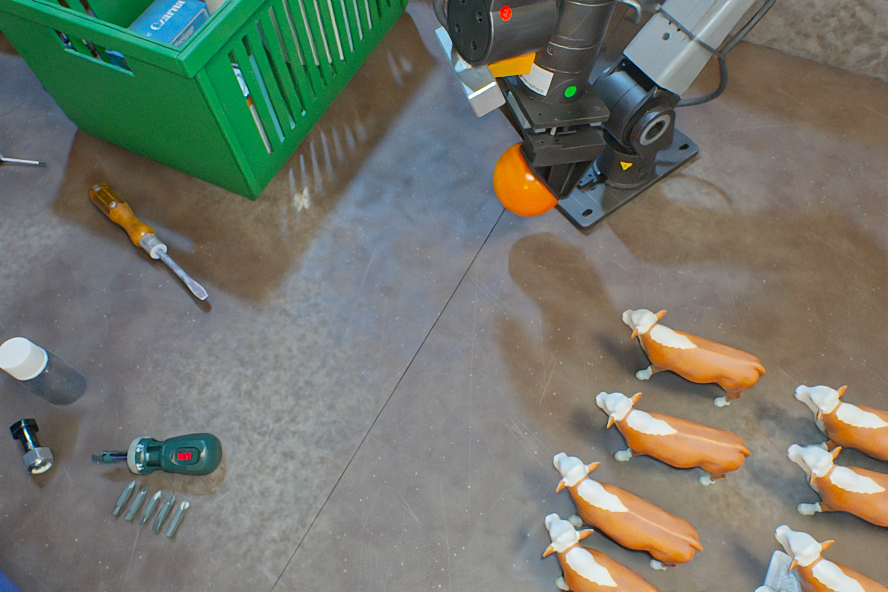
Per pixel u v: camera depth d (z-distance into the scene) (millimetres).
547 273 705
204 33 589
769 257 703
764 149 776
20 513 603
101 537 589
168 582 568
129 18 841
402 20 918
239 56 650
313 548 577
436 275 710
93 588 568
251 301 704
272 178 785
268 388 653
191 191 782
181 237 750
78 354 681
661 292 687
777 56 851
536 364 653
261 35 874
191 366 669
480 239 730
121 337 689
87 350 683
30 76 895
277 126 820
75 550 585
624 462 602
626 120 633
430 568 564
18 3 624
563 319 677
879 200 733
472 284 702
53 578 574
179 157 767
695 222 729
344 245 734
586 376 645
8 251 751
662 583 551
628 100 631
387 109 835
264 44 888
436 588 556
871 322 660
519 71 525
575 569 493
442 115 826
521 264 712
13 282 729
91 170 806
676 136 778
